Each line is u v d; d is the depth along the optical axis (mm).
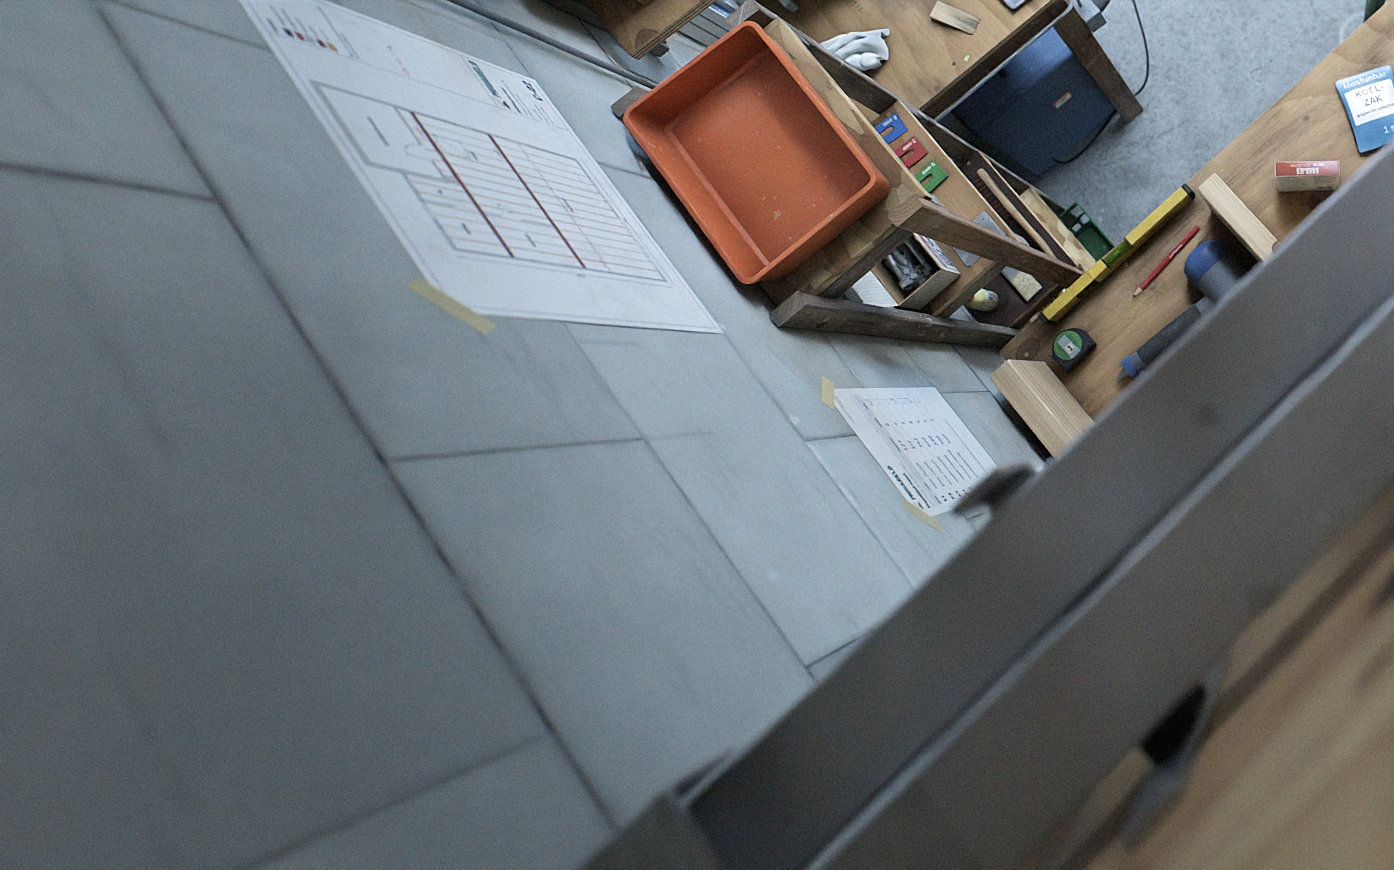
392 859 376
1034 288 1727
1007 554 391
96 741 331
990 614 385
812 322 1072
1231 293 421
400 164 703
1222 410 407
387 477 501
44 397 397
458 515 520
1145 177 2623
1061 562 391
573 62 1107
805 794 368
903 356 1283
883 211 1086
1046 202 2297
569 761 467
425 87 807
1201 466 401
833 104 1121
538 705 477
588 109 1045
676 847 335
